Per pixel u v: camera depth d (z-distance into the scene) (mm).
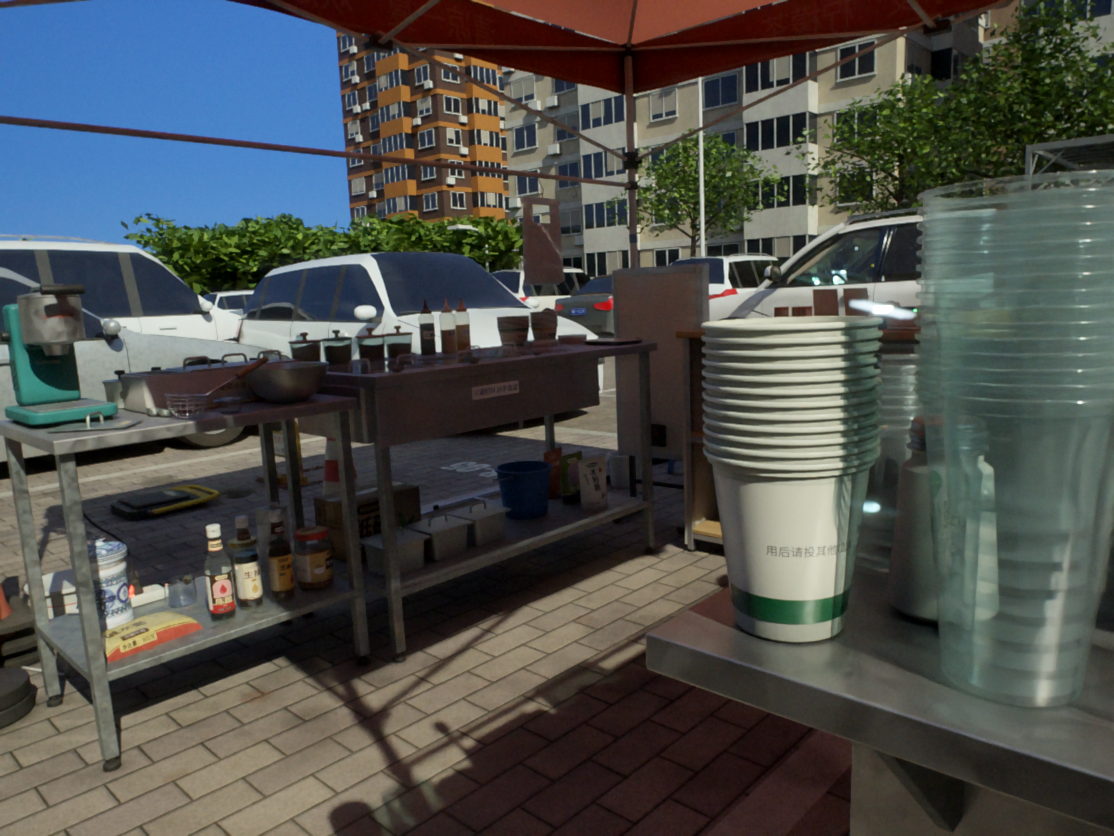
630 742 1897
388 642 2514
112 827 1651
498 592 2903
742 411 387
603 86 3787
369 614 2746
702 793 1691
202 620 2129
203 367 2222
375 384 2203
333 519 2629
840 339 368
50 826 1659
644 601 2760
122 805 1725
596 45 3738
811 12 3258
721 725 1953
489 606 2774
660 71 3794
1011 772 310
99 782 1813
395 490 2743
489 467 5043
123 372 2221
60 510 4389
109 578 2066
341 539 2619
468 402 2461
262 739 1974
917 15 2981
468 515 2749
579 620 2623
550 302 18836
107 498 4631
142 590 2259
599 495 3140
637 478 4193
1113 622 415
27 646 2427
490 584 2987
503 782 1760
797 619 403
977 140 14837
